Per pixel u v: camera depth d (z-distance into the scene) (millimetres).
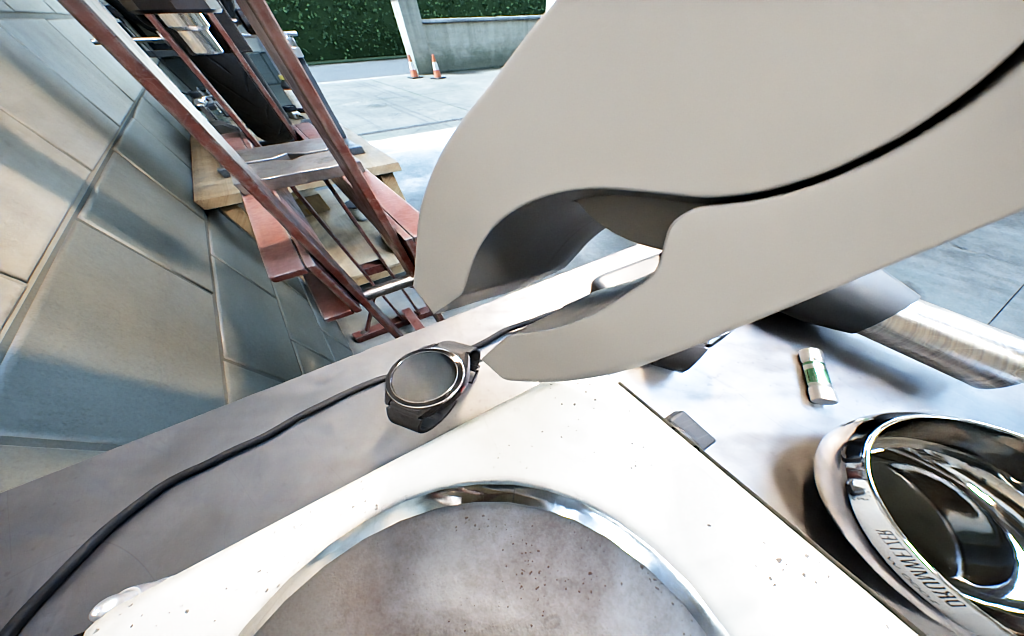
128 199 554
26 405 236
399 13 5957
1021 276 1513
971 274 1532
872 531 121
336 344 1117
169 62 2127
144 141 806
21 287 291
